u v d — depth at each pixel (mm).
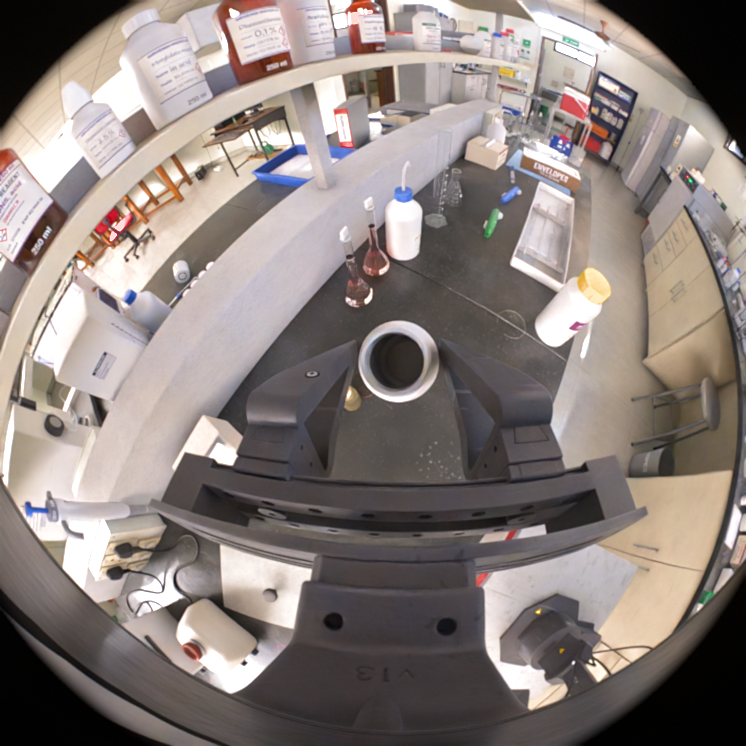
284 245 379
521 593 313
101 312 327
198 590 332
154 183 2636
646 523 537
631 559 491
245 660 251
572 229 537
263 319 438
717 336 457
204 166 2811
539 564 330
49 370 1697
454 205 594
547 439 63
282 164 794
